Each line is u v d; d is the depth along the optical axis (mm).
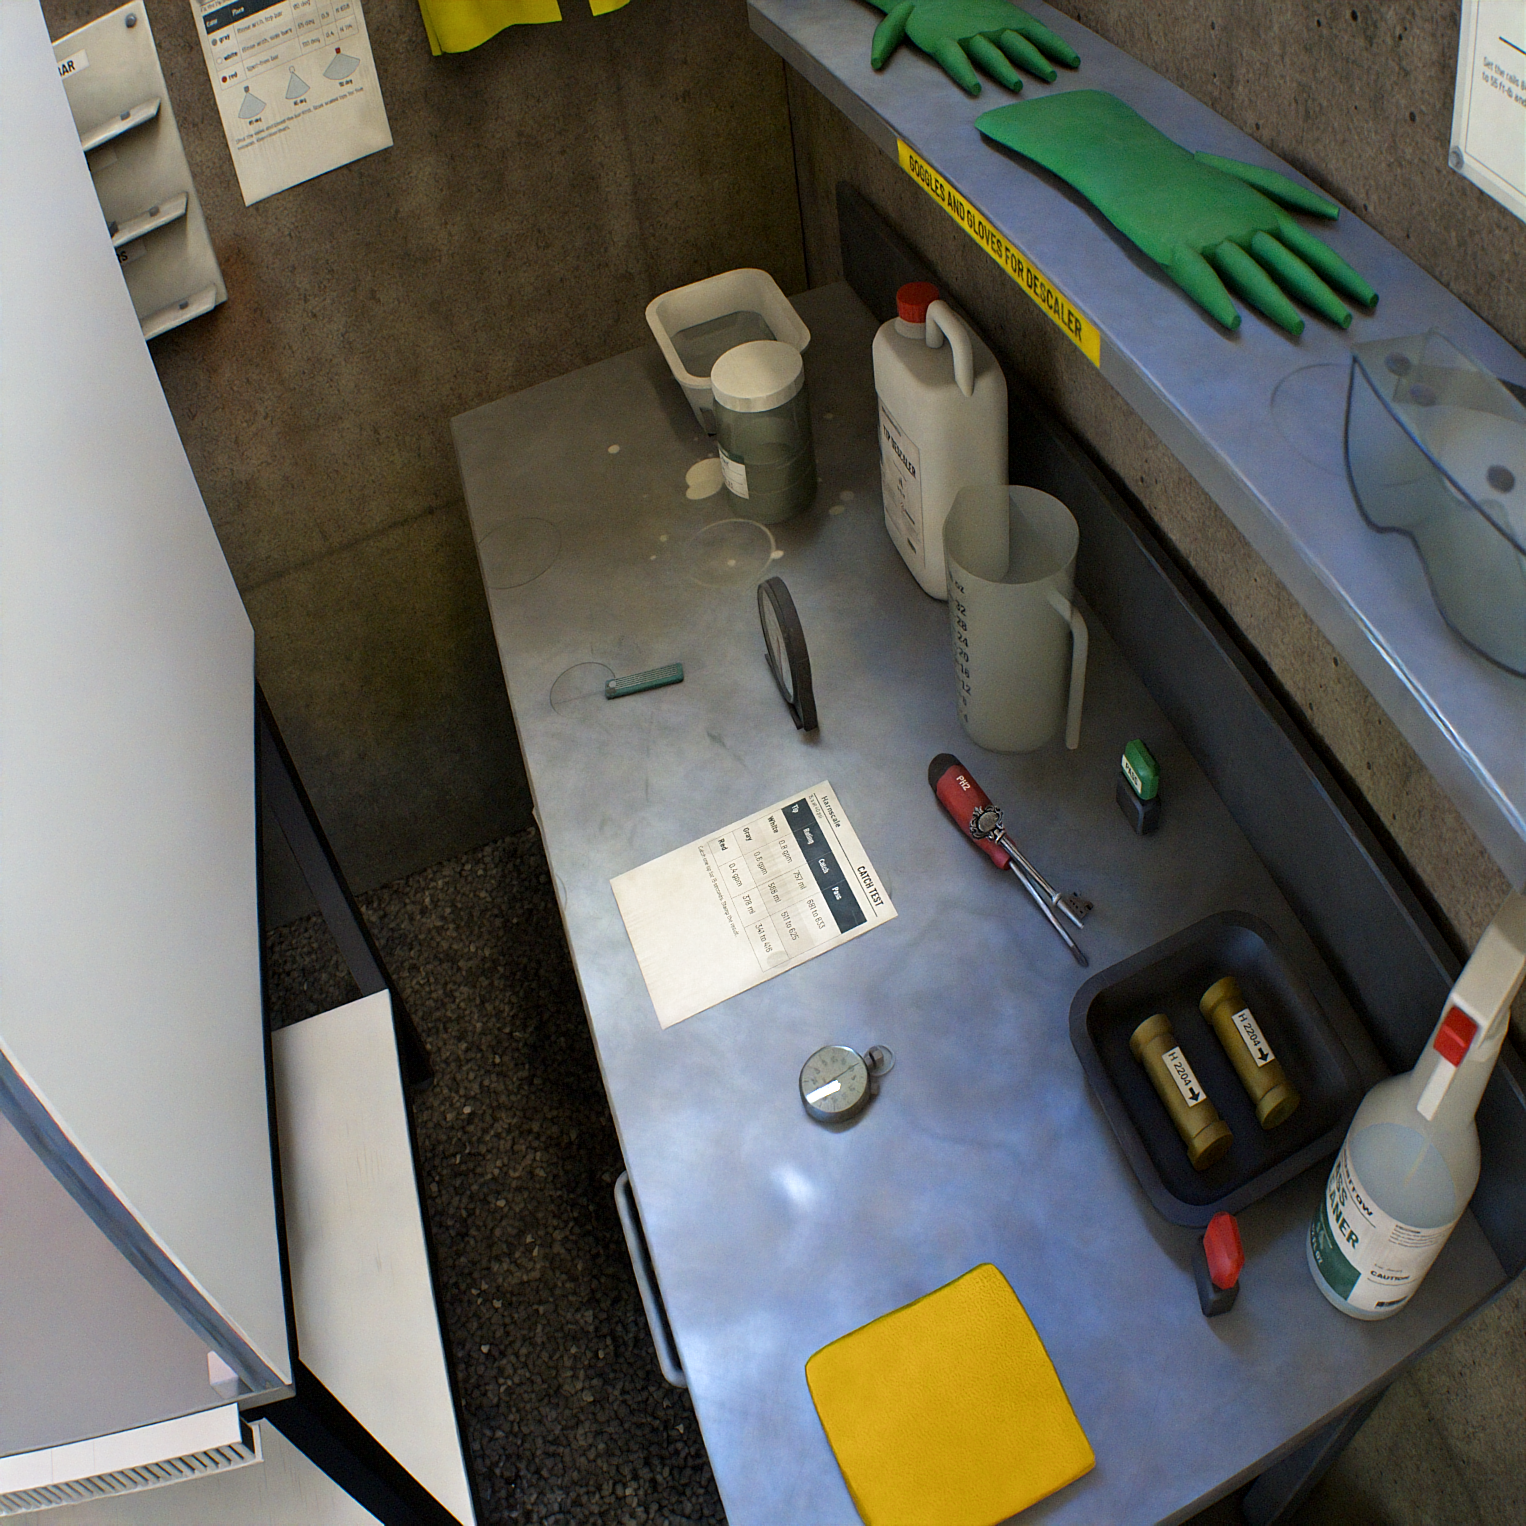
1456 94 545
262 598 1866
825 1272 815
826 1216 841
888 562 1249
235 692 1333
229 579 1419
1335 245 646
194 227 1496
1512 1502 773
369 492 1835
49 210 960
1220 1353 732
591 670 1211
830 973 964
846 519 1299
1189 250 615
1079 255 660
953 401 1068
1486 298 582
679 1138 894
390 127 1535
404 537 1899
